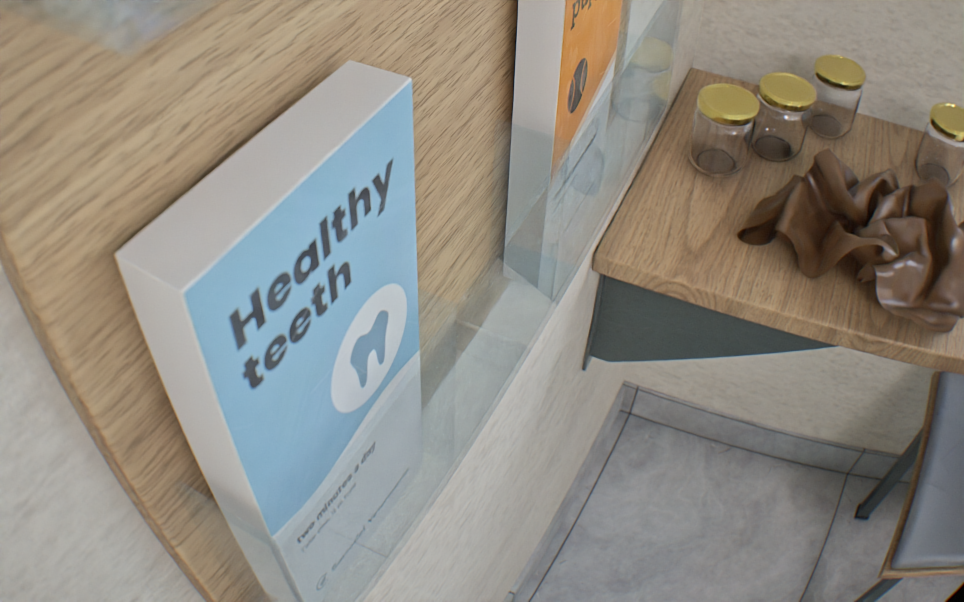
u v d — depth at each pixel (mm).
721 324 802
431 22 303
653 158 894
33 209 155
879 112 976
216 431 197
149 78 179
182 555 232
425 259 357
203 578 247
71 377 175
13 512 170
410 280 276
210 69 198
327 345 232
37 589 176
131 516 222
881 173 741
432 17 302
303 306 213
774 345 779
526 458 795
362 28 259
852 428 1236
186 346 178
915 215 704
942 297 654
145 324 185
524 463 794
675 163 885
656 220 805
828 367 1206
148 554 233
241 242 181
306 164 203
